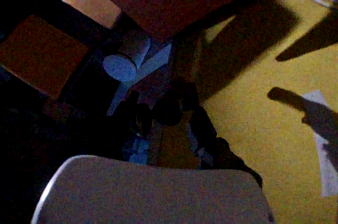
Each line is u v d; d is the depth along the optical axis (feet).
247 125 0.799
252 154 0.662
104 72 4.569
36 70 0.720
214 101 1.162
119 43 2.096
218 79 1.256
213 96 1.201
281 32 0.795
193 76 1.612
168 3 0.400
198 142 0.283
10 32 0.412
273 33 0.881
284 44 0.742
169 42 3.007
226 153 0.208
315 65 0.446
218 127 0.991
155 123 1.644
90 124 6.172
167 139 1.375
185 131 1.246
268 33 0.937
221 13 1.903
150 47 3.199
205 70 1.489
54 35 0.843
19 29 0.487
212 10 0.392
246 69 1.025
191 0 0.372
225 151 0.213
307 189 0.244
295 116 0.518
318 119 0.354
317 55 0.431
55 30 0.843
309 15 0.480
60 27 2.464
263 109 0.747
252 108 0.826
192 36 2.305
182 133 1.261
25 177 3.794
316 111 0.381
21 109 5.509
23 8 1.287
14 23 1.569
